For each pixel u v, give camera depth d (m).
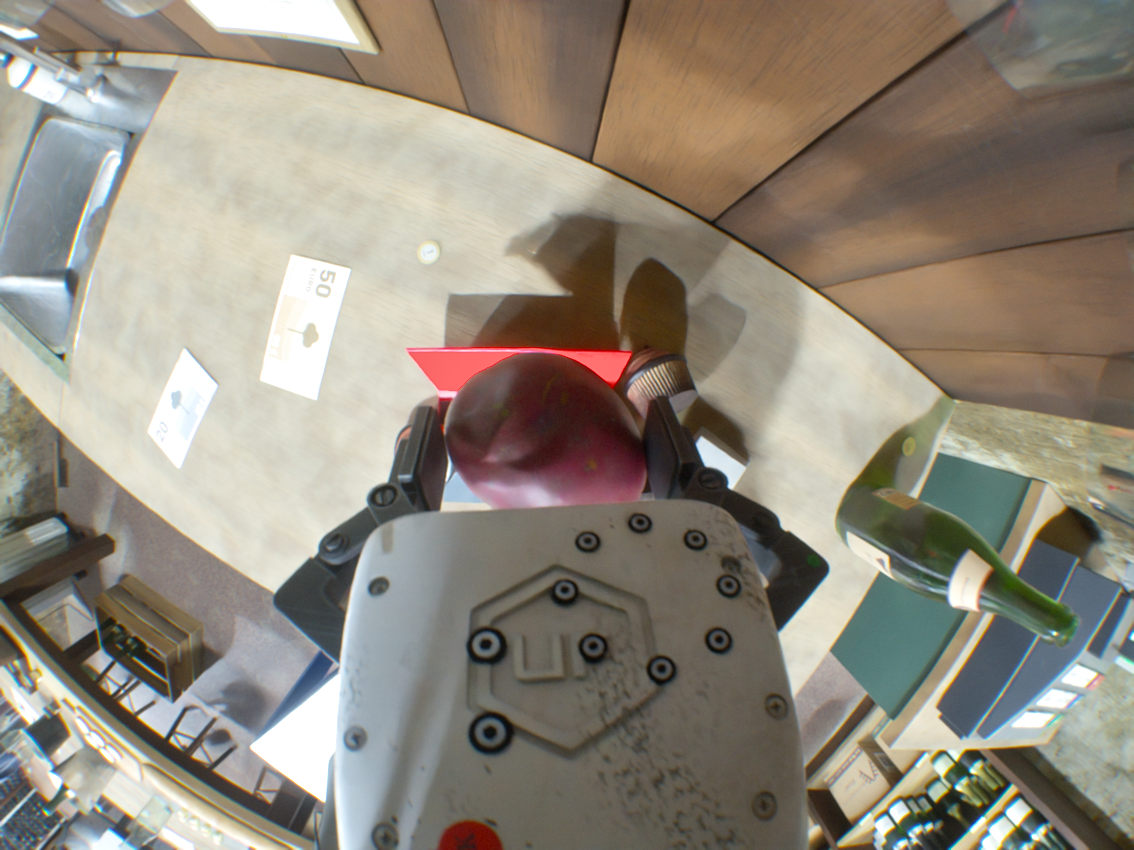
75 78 0.247
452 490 0.426
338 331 0.403
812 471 0.447
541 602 0.089
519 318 0.410
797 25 0.137
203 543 0.431
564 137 0.363
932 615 0.629
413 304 0.403
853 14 0.113
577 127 0.335
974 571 0.258
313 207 0.381
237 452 0.417
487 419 0.154
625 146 0.337
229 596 1.411
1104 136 0.068
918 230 0.228
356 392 0.414
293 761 0.526
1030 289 0.190
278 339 0.398
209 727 1.449
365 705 0.069
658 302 0.413
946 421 0.447
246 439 0.415
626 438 0.169
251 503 0.426
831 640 0.487
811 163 0.236
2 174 0.305
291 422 0.415
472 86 0.320
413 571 0.093
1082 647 0.320
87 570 1.374
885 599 0.764
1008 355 0.275
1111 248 0.108
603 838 0.051
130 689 1.327
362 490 0.429
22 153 0.307
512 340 0.413
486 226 0.395
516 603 0.087
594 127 0.325
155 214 0.365
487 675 0.075
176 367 0.395
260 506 0.427
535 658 0.079
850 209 0.258
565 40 0.221
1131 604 0.272
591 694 0.073
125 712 0.801
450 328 0.408
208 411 0.408
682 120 0.264
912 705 0.559
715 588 0.091
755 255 0.408
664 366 0.366
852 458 0.447
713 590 0.090
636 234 0.402
